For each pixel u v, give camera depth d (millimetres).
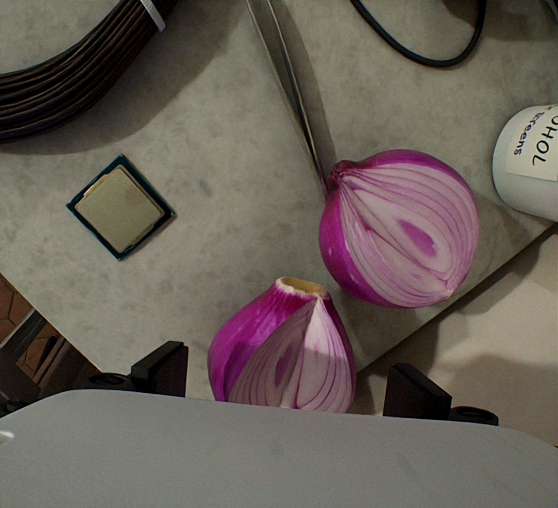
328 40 174
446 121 196
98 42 142
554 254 231
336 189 159
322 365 172
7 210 174
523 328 205
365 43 177
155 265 195
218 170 186
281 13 167
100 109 168
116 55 147
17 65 155
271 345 162
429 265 172
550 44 191
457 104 194
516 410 172
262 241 201
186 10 161
